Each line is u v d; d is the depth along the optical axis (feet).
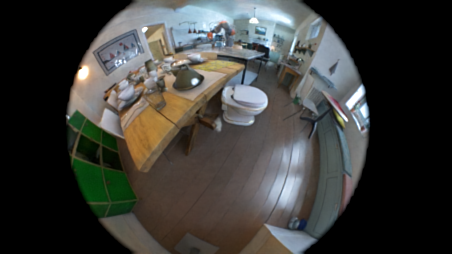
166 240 0.937
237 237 1.228
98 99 2.421
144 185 2.171
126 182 1.787
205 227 1.518
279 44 9.121
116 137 3.410
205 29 7.480
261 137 3.326
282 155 2.803
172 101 1.025
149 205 1.732
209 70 1.583
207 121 2.409
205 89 1.135
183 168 2.723
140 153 0.622
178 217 1.666
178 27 4.638
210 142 3.293
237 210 1.869
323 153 2.193
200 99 1.030
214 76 1.386
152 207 1.713
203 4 3.254
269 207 1.766
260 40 9.970
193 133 2.686
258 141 3.233
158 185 2.274
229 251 0.840
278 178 2.323
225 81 1.380
